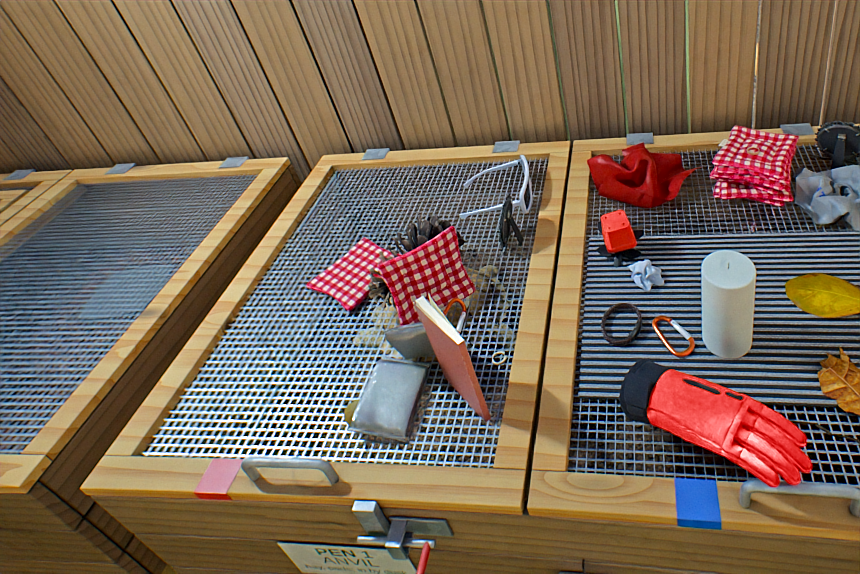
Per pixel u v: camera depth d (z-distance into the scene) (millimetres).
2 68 1535
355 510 765
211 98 1506
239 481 824
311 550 885
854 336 867
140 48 1450
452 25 1304
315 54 1392
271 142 1565
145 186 1632
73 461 954
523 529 768
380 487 784
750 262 816
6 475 896
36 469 901
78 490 960
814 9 1184
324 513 814
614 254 1075
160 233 1738
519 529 770
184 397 971
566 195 1254
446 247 1020
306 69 1419
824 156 1305
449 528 787
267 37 1382
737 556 732
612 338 927
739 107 1330
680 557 755
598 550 774
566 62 1320
